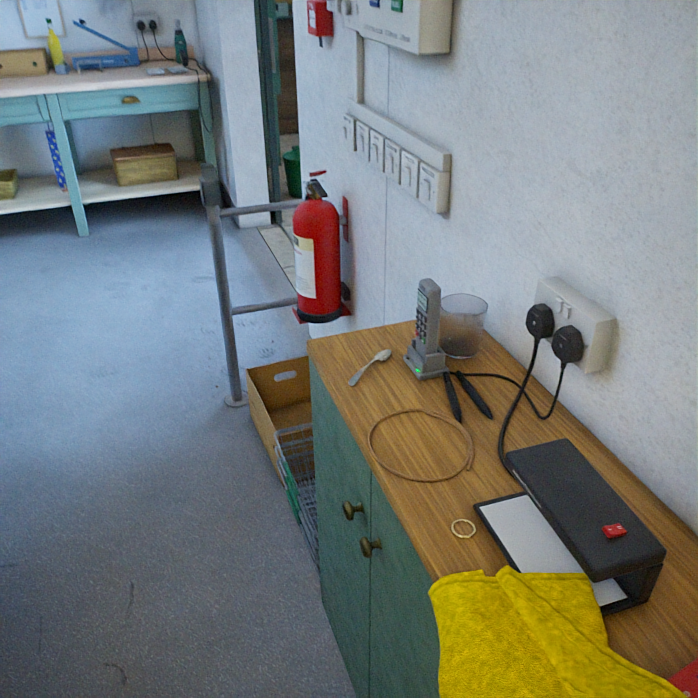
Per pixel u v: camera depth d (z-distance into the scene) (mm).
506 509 874
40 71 3909
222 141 4221
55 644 1716
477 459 983
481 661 706
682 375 831
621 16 815
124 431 2465
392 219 1676
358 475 1101
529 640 721
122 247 3947
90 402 2622
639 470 944
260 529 2048
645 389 901
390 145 1520
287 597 1834
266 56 3700
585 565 706
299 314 2147
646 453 923
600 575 693
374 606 1166
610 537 721
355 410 1089
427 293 1092
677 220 792
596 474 808
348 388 1142
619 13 817
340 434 1168
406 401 1108
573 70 919
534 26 983
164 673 1645
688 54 731
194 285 3499
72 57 4030
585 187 942
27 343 3015
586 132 918
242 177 4023
